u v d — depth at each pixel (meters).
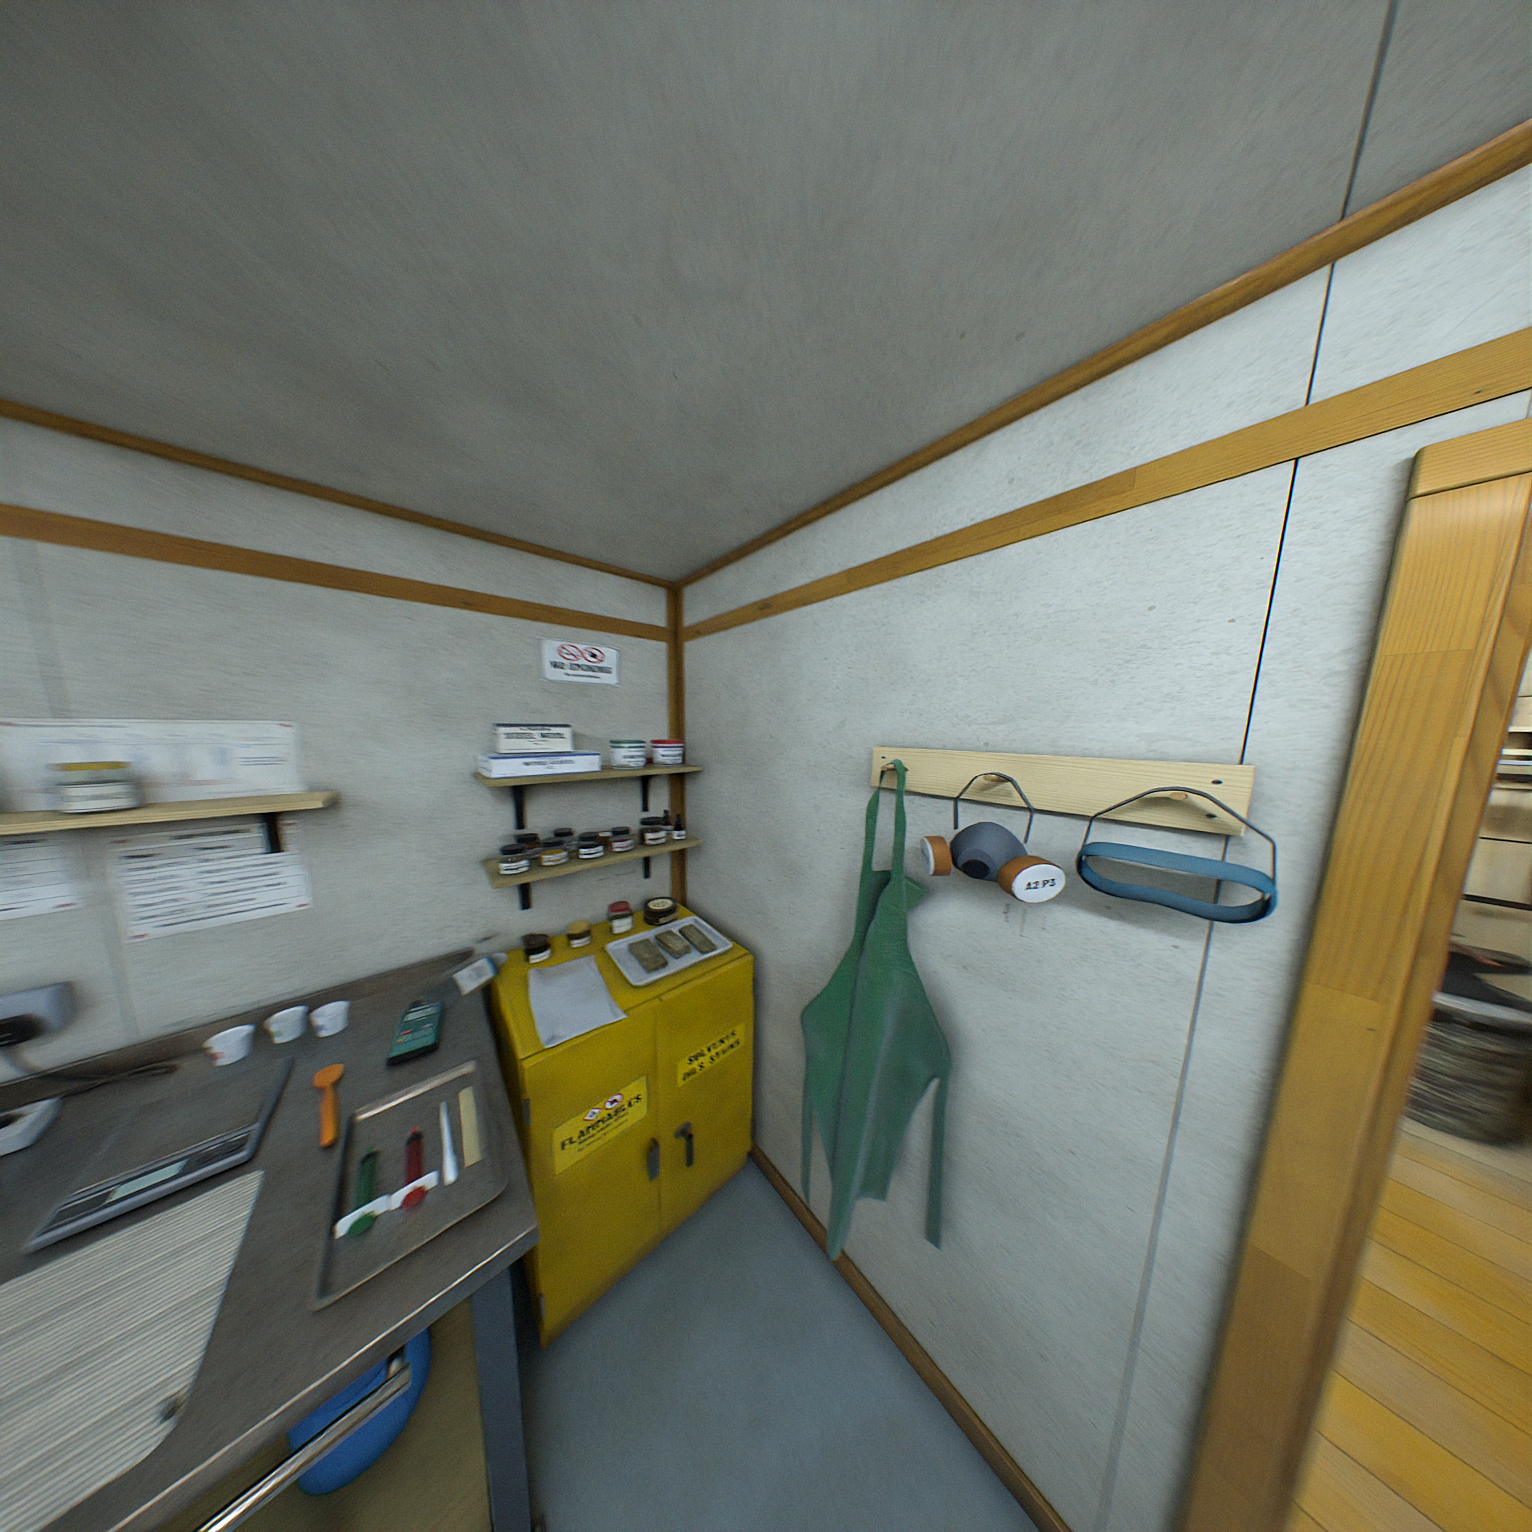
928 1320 0.781
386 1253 0.456
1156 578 0.466
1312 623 0.389
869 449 0.641
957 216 0.348
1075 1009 0.559
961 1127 0.699
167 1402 0.339
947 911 0.687
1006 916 0.617
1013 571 0.574
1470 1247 1.001
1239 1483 0.462
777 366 0.495
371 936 0.890
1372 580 0.363
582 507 0.821
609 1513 0.652
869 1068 0.675
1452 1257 0.981
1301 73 0.271
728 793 1.150
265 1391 0.363
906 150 0.309
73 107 0.291
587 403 0.555
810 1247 0.988
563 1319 0.843
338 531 0.790
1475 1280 0.940
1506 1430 0.738
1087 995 0.548
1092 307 0.422
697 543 0.978
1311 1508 0.662
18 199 0.343
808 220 0.352
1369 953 0.370
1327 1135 0.396
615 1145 0.850
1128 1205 0.532
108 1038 0.684
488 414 0.576
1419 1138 1.269
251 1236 0.472
